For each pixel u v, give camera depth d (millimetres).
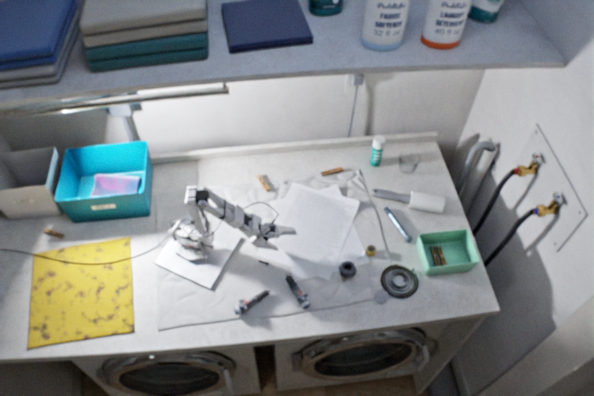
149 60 1085
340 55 1130
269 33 1139
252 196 1506
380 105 1678
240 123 1669
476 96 1688
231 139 1725
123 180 1513
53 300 1285
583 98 1107
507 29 1223
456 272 1353
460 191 1914
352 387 2057
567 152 1199
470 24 1229
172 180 1542
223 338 1238
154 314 1272
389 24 1079
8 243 1392
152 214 1464
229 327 1256
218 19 1218
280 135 1740
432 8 1078
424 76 1591
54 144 1625
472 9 1215
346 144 1619
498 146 1571
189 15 1015
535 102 1322
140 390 1708
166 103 1554
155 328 1249
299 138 1764
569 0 1101
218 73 1086
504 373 1534
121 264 1357
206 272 1340
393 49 1143
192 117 1618
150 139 1673
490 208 1492
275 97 1594
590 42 1051
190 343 1228
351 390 2049
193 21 1037
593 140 1089
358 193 1518
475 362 1876
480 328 1816
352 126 1746
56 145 1630
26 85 1059
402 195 1473
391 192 1478
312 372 1704
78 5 1227
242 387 1915
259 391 1996
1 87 1053
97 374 1575
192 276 1332
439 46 1145
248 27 1154
